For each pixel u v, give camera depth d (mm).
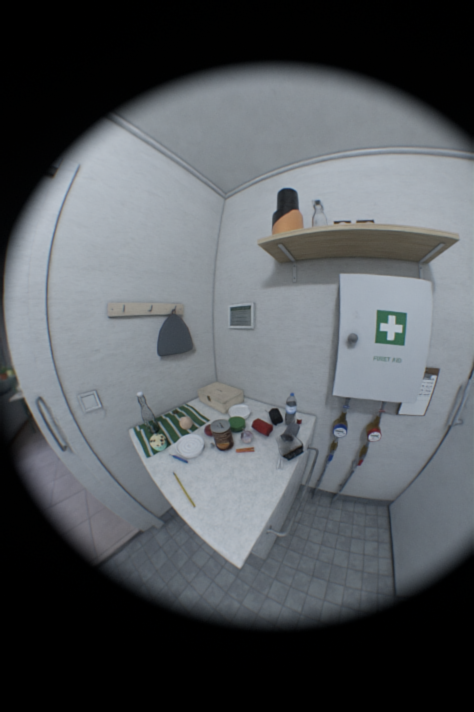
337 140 237
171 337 597
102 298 293
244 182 588
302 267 596
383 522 371
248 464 379
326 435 663
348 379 443
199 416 615
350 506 579
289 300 652
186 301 695
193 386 786
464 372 298
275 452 442
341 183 396
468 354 284
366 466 566
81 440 180
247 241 699
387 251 365
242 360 833
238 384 882
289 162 427
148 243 408
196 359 805
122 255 320
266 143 297
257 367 792
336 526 449
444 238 172
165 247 495
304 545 353
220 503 222
